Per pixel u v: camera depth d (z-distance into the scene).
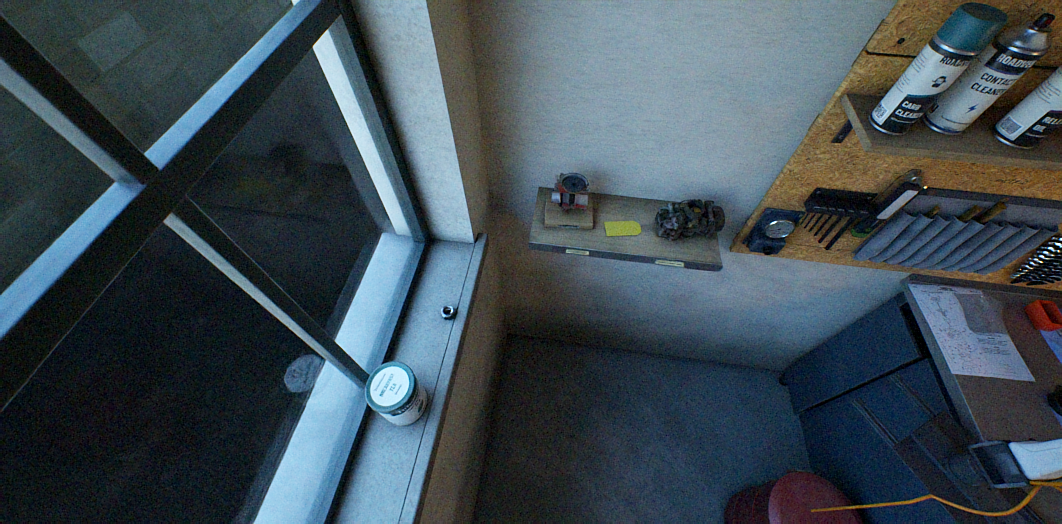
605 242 1.072
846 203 1.007
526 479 1.720
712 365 2.011
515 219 1.328
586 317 1.829
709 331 1.771
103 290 0.331
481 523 1.630
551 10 0.787
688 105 0.909
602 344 2.047
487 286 1.379
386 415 0.761
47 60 0.283
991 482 0.857
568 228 1.098
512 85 0.931
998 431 1.015
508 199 1.253
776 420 1.865
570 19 0.795
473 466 1.514
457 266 1.064
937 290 1.241
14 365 0.282
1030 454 0.795
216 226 0.433
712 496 1.690
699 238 1.083
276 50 0.486
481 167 1.089
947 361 1.116
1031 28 0.601
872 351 1.386
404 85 0.730
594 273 1.524
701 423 1.855
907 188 0.918
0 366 0.275
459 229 1.065
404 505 0.759
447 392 0.882
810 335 1.675
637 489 1.703
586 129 1.001
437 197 0.972
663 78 0.866
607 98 0.924
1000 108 0.774
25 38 0.271
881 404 1.349
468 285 1.032
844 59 0.784
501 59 0.883
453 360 0.919
